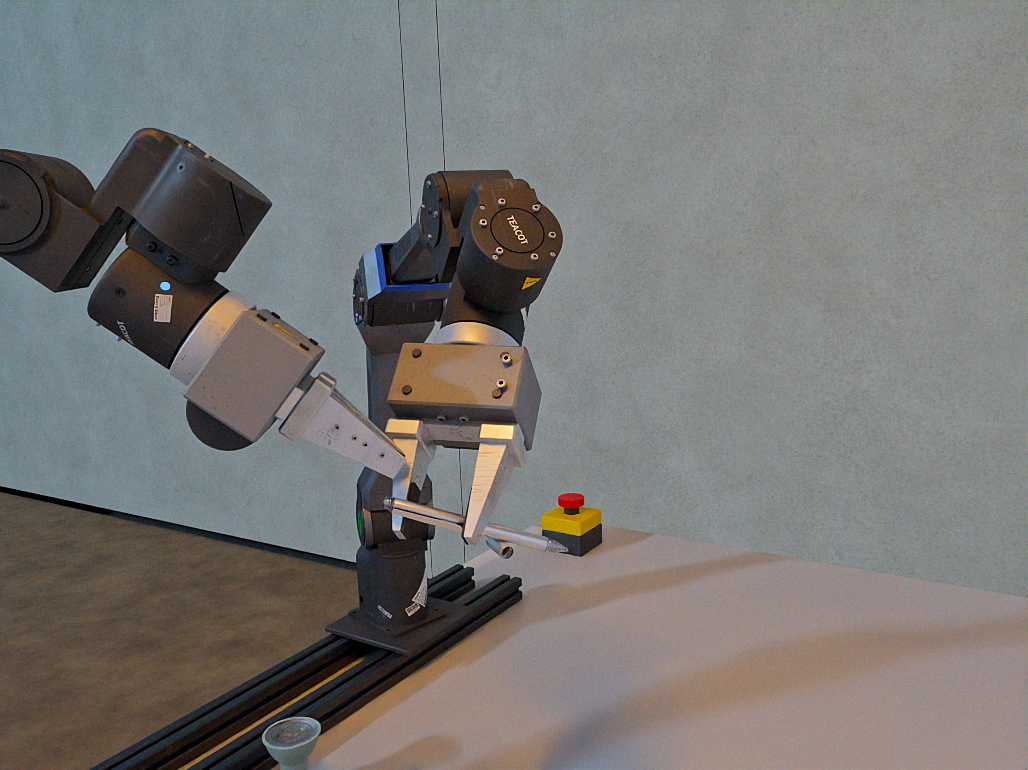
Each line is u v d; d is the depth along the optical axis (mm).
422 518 529
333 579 3287
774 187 2319
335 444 509
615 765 827
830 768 812
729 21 2308
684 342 2521
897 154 2155
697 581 1232
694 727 883
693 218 2446
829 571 1250
